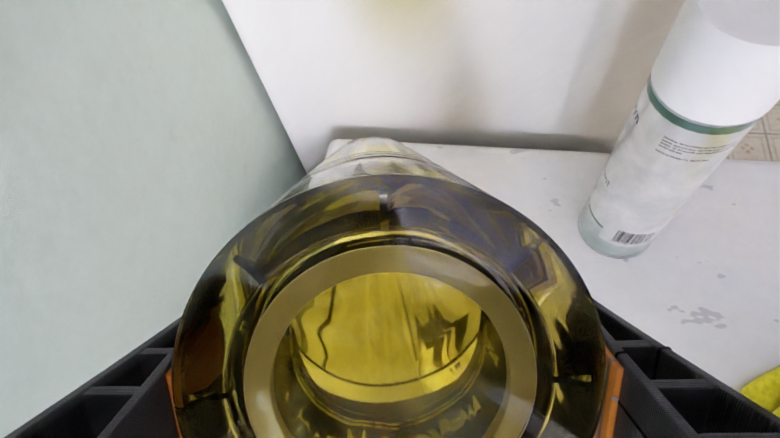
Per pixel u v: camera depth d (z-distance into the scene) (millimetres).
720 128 264
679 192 324
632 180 334
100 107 309
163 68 366
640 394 71
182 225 407
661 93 272
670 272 414
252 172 526
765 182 440
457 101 485
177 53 381
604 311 93
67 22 280
